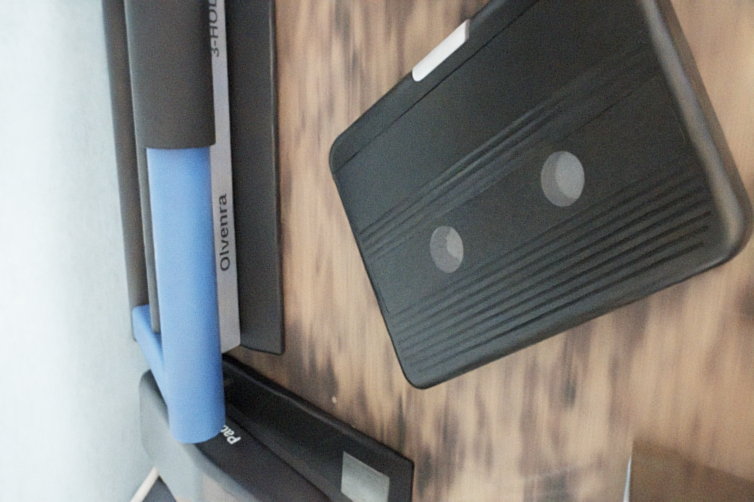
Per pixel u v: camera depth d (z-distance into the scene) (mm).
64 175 289
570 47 145
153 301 235
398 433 240
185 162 176
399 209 185
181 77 169
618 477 187
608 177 145
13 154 268
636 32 135
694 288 164
